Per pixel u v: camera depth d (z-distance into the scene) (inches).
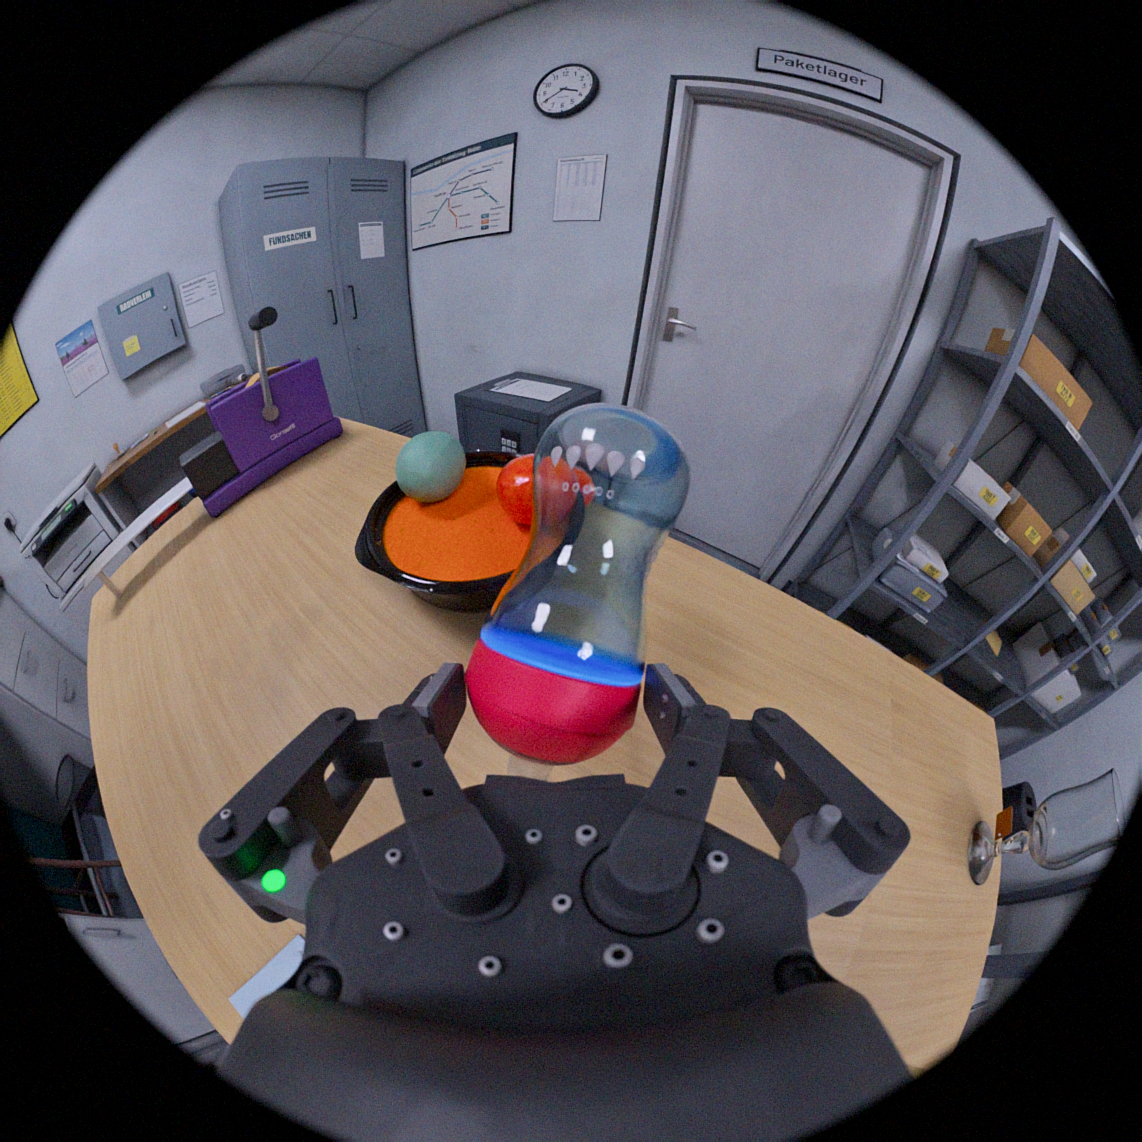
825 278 24.19
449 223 37.43
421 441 8.89
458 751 7.22
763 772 2.96
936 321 16.37
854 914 3.76
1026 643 20.58
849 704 8.38
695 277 33.96
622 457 4.38
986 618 27.64
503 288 45.24
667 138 17.80
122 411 19.06
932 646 41.54
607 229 31.41
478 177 28.94
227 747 5.70
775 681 9.02
